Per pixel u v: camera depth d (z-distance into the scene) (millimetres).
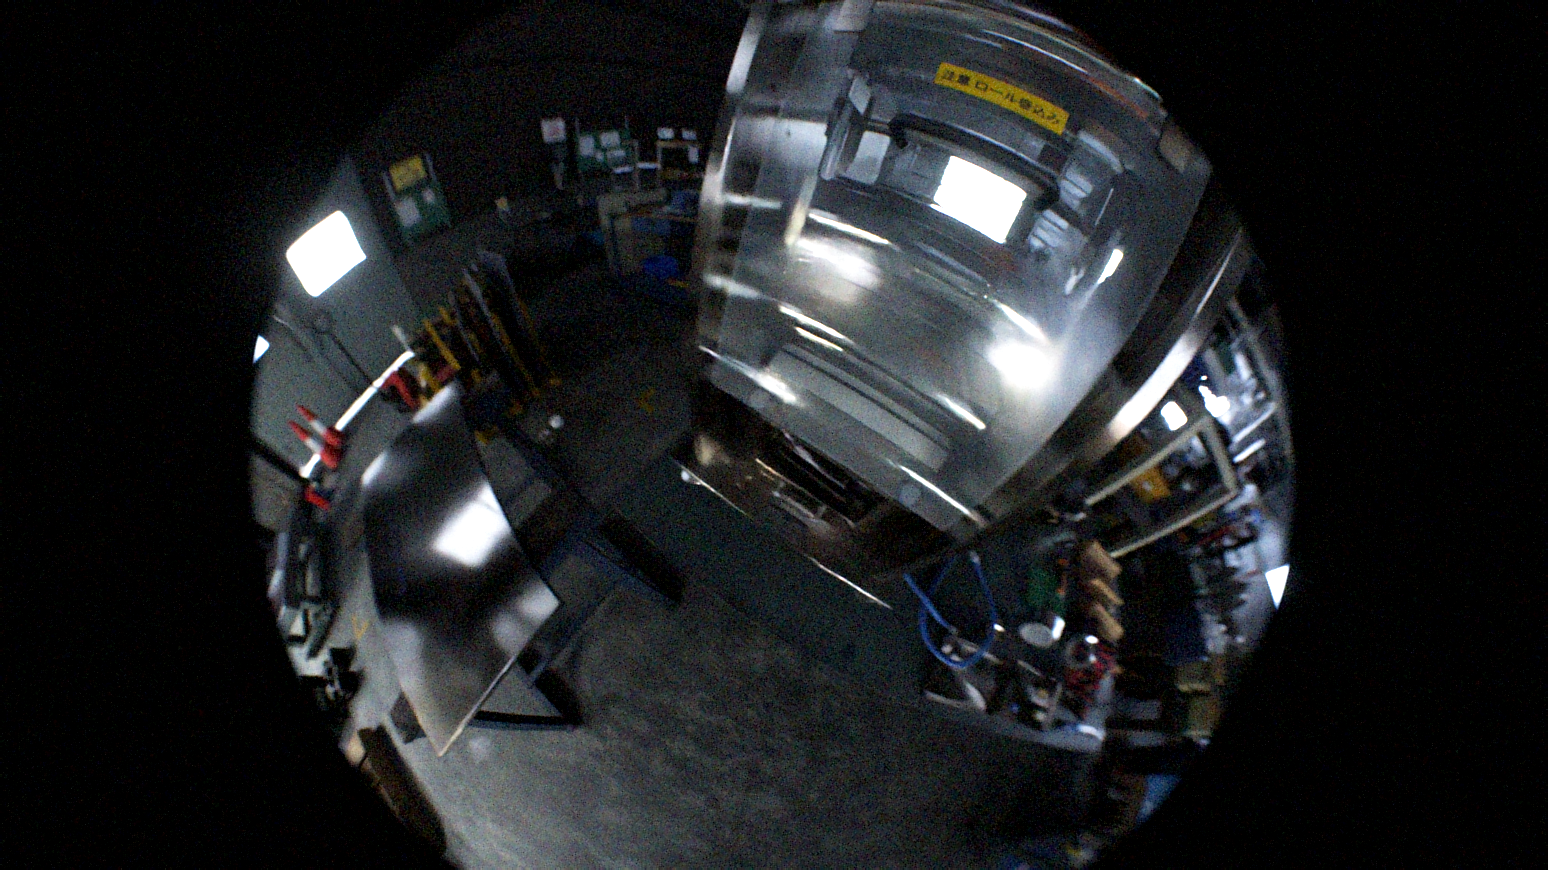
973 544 219
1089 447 112
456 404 508
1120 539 1414
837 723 709
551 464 1120
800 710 736
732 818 412
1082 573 508
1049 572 520
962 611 457
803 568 485
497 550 356
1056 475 139
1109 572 495
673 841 292
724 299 263
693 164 3188
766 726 686
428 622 208
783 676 813
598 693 640
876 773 563
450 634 222
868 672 381
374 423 826
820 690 790
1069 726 214
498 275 796
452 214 939
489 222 1404
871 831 365
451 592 269
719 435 467
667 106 1865
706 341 285
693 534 490
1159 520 669
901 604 461
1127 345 83
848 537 440
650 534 474
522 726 337
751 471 483
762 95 96
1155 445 331
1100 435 103
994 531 197
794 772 571
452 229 1041
